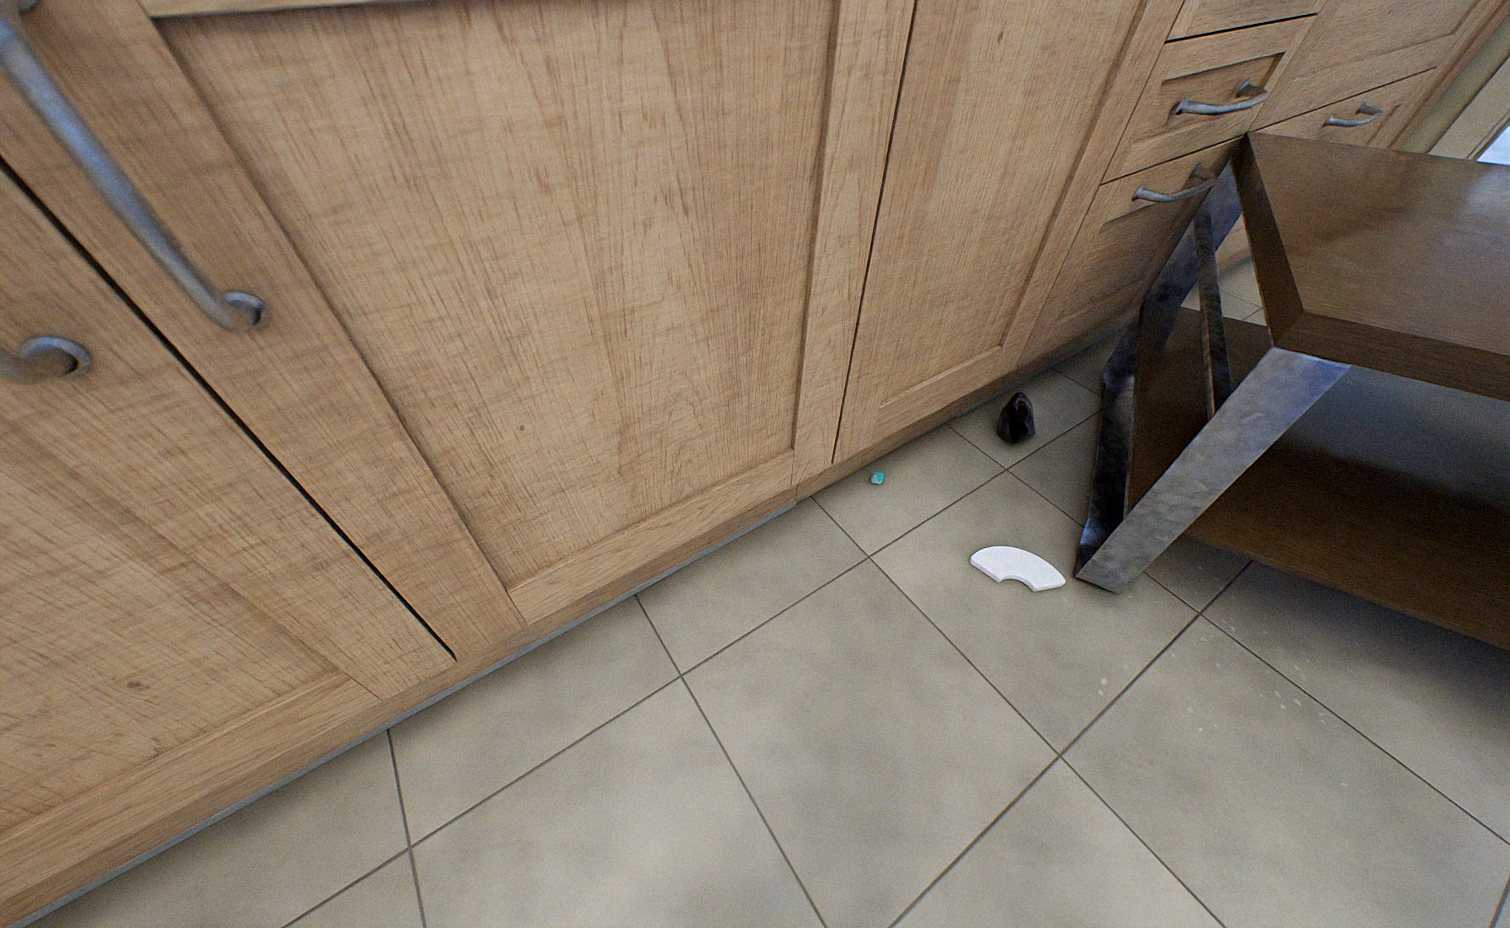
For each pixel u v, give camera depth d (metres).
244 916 0.525
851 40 0.372
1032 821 0.582
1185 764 0.621
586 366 0.423
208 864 0.553
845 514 0.870
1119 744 0.635
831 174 0.432
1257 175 0.701
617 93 0.318
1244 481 0.704
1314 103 0.909
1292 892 0.541
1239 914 0.529
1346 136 1.140
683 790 0.601
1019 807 0.591
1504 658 0.709
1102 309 0.942
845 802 0.593
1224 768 0.618
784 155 0.406
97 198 0.226
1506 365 0.424
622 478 0.525
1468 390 0.444
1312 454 0.739
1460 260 0.530
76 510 0.294
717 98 0.352
